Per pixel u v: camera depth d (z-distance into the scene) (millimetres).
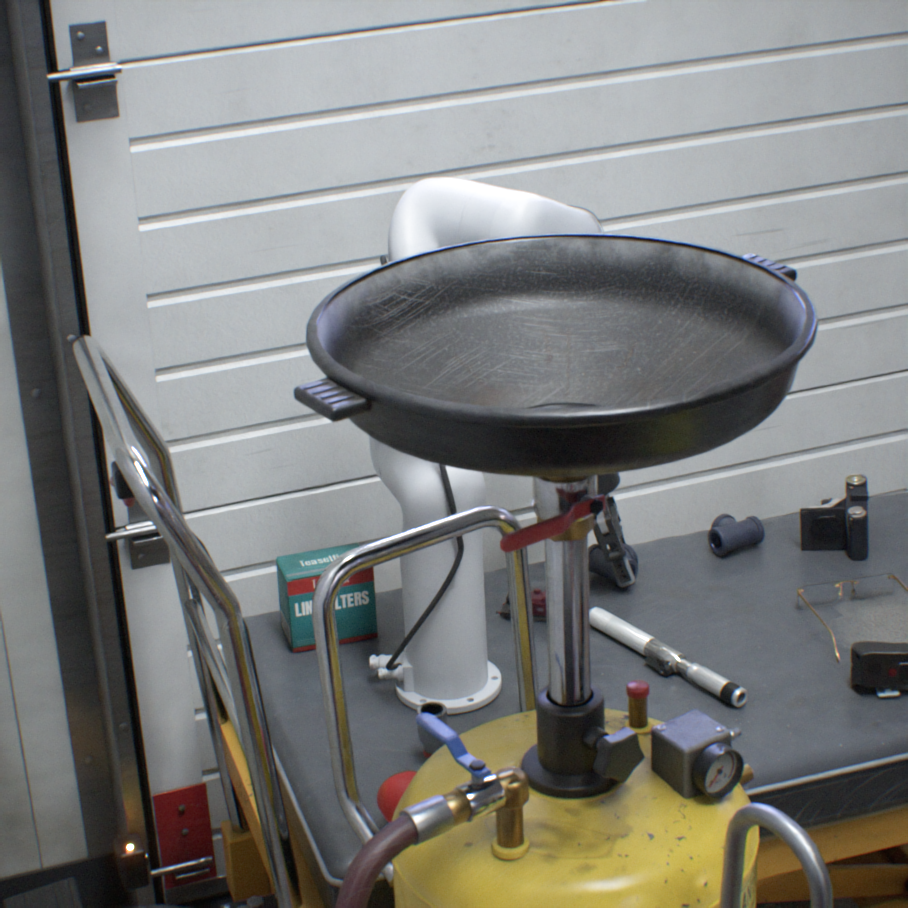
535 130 2610
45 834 2813
